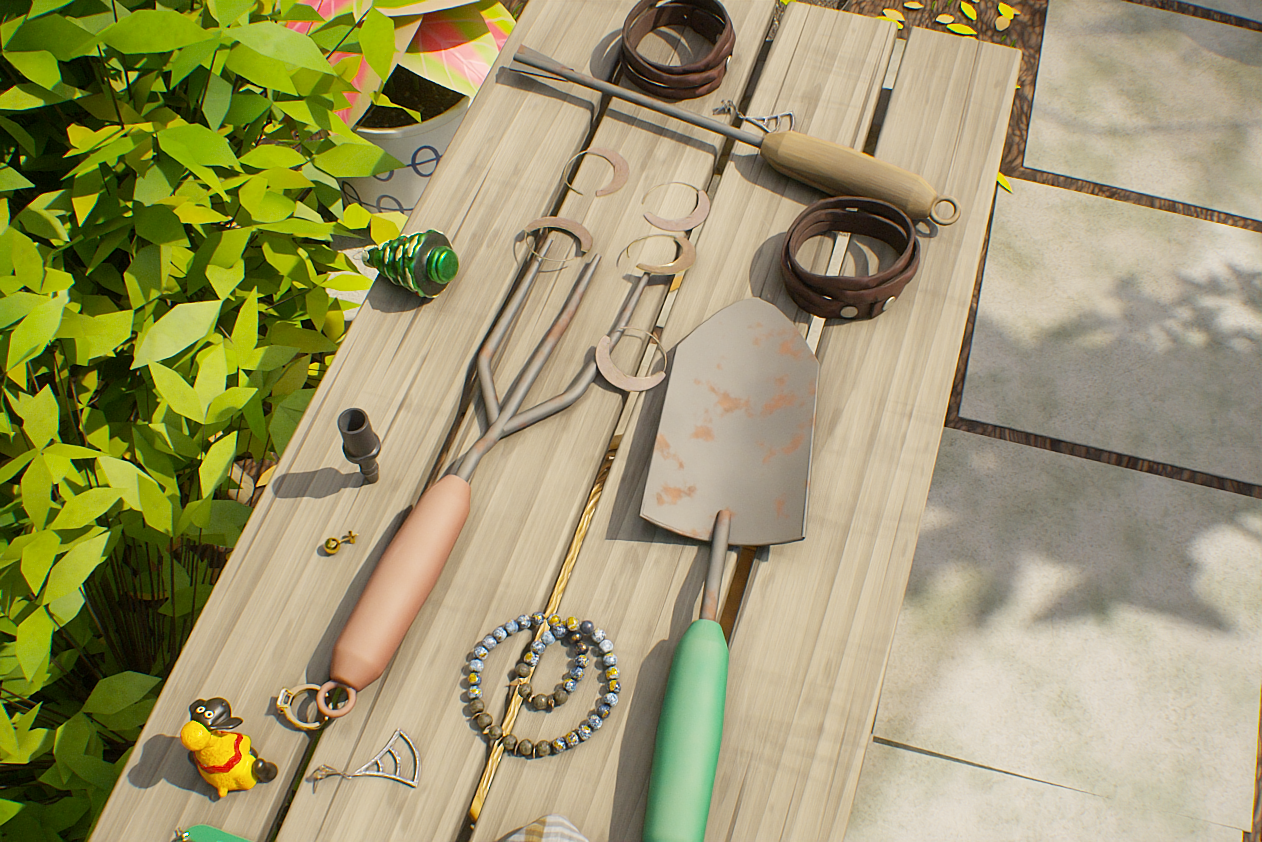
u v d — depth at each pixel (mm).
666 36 851
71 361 934
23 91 782
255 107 1037
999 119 809
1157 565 1442
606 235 761
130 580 1230
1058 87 1845
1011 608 1418
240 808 585
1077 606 1418
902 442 684
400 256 718
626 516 664
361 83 1231
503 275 747
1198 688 1364
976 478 1505
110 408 1074
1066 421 1545
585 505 683
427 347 721
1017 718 1352
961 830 1290
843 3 1614
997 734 1343
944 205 771
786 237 730
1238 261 1673
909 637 1403
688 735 573
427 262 716
